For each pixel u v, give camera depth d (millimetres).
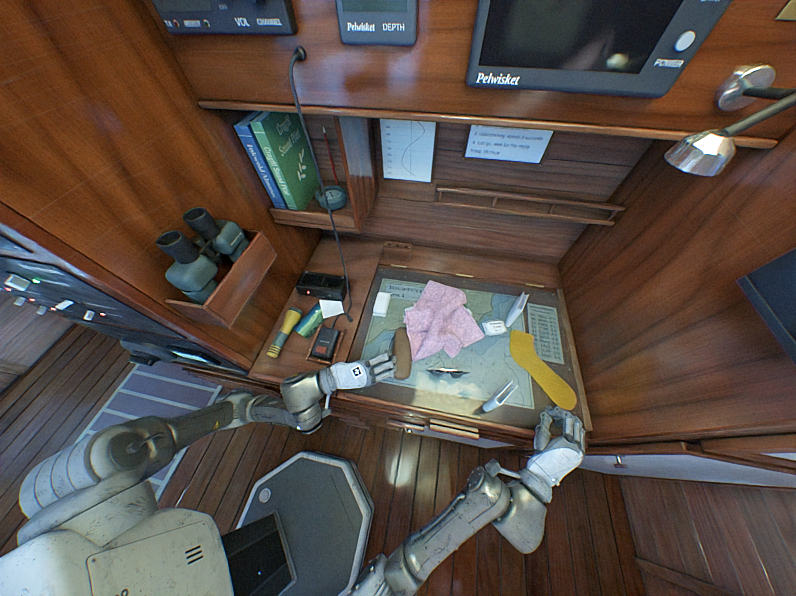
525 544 423
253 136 559
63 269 352
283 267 817
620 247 633
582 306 753
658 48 289
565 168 667
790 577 713
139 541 343
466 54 343
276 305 811
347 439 1368
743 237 375
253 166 624
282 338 753
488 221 856
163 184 429
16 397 1509
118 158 364
